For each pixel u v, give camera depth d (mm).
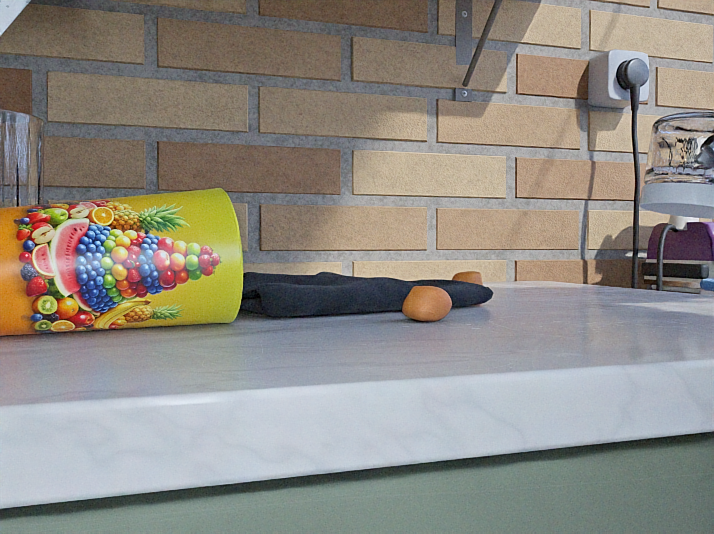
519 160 855
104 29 700
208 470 204
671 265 826
